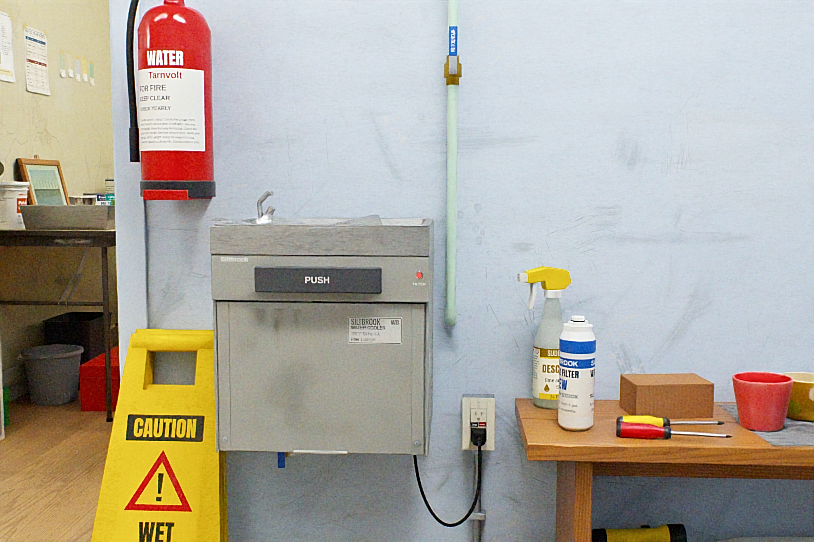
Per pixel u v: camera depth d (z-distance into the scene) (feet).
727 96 6.058
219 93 6.235
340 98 6.195
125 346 6.411
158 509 5.911
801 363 6.215
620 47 6.062
